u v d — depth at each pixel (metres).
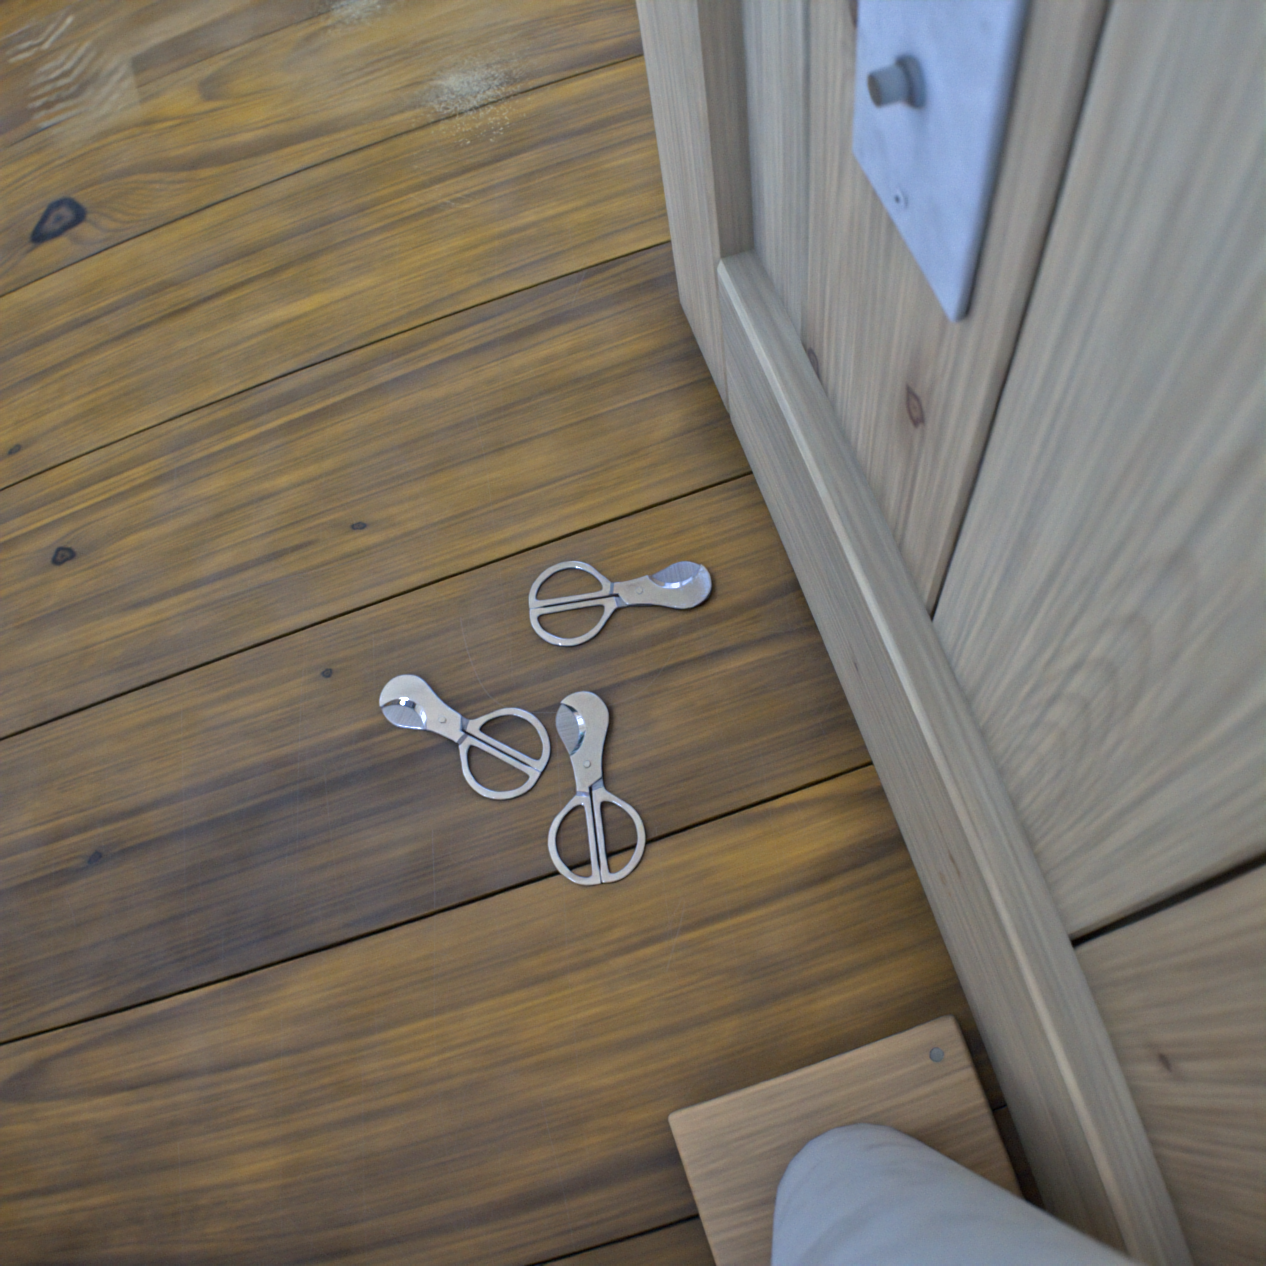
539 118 0.749
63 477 0.682
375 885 0.561
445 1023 0.531
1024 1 0.194
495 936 0.545
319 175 0.754
